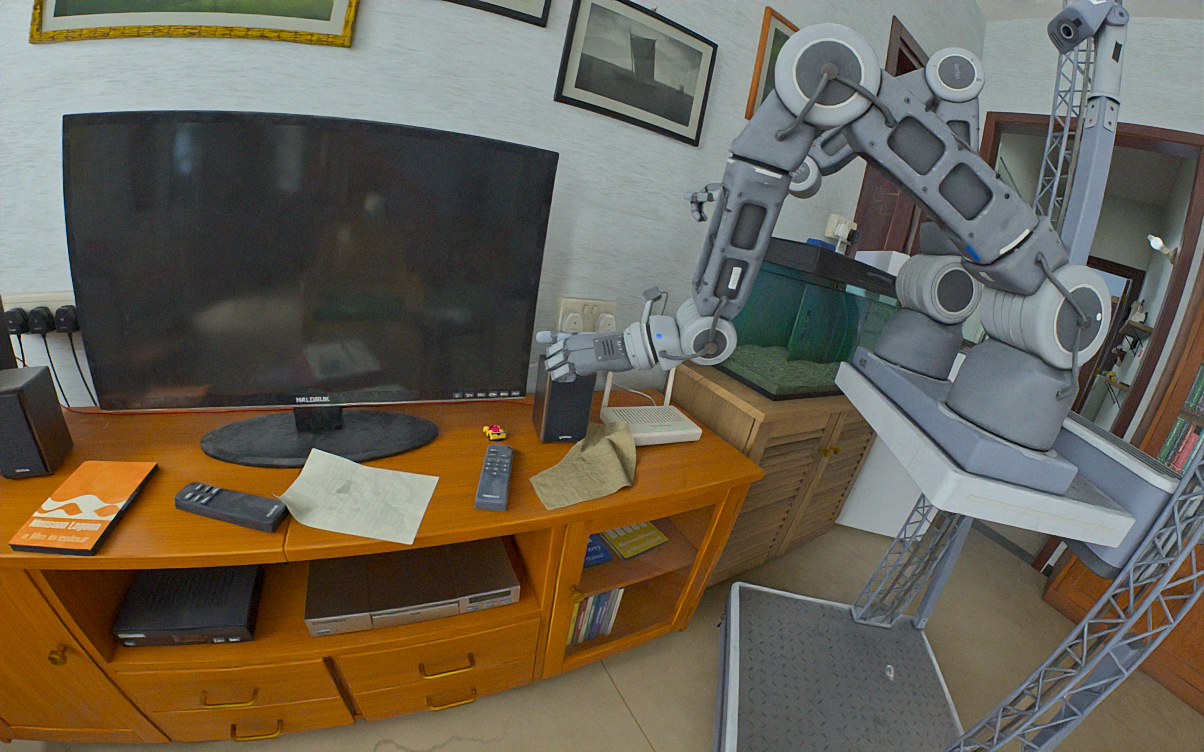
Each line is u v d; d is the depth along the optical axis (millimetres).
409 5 560
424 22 588
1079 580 1072
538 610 672
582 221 919
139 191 328
